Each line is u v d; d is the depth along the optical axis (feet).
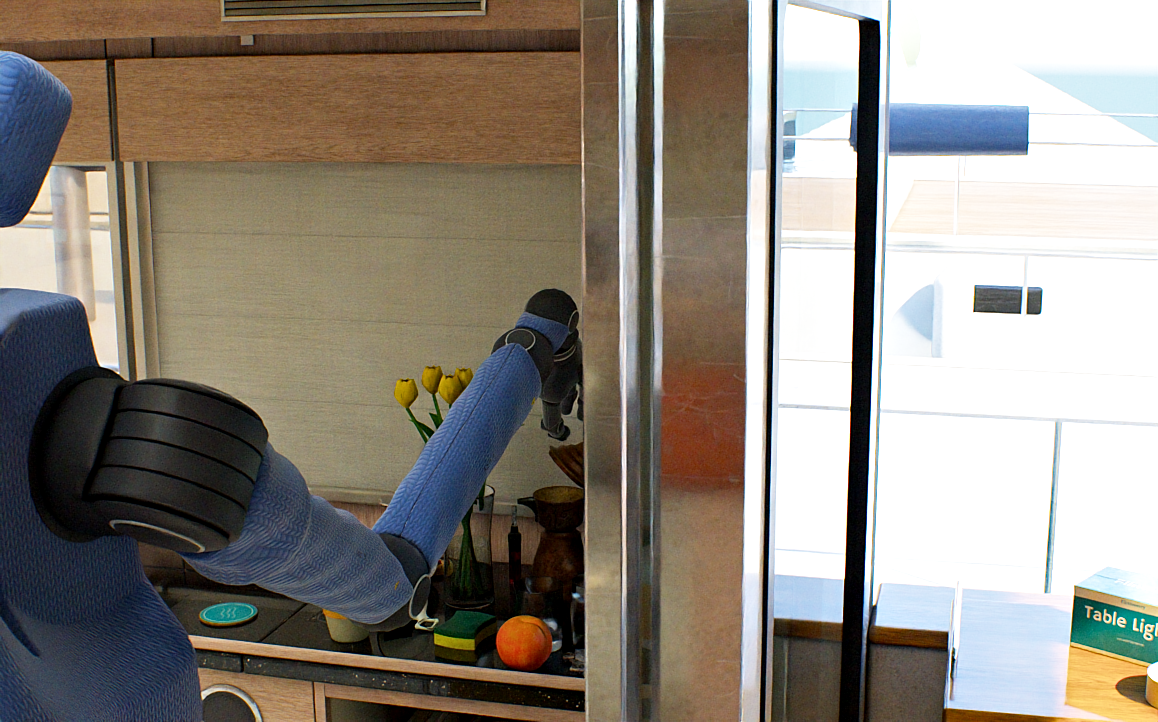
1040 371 25.368
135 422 4.091
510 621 7.271
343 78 8.299
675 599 3.488
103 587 4.477
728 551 3.432
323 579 5.065
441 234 8.507
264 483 4.362
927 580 15.457
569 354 7.233
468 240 8.464
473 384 6.617
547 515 8.152
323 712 7.460
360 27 8.057
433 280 8.566
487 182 8.376
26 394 4.115
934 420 22.118
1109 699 6.838
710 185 3.277
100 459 4.131
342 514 5.259
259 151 8.517
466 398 6.551
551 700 7.051
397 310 8.660
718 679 3.500
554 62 7.975
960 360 25.738
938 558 16.123
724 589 3.452
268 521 4.406
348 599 5.369
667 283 3.346
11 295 4.306
